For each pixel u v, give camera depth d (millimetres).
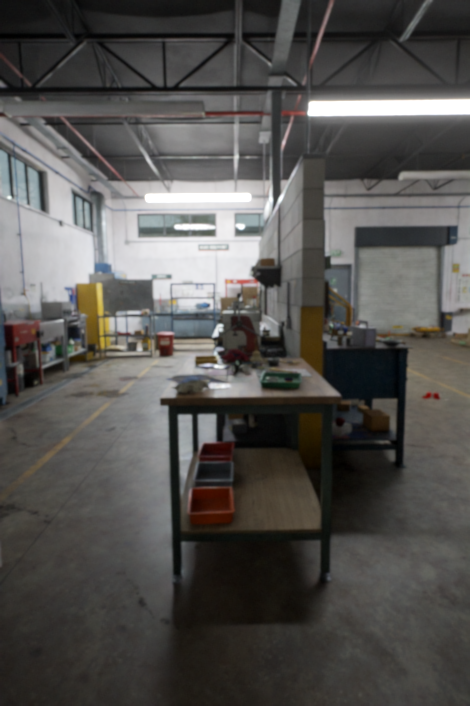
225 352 3556
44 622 1818
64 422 4647
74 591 2004
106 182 10705
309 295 3189
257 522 2115
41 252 8197
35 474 3310
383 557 2235
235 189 12226
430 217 13044
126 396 5798
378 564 2178
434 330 12639
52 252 8693
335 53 6092
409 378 6817
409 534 2444
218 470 2714
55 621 1823
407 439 4009
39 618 1841
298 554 2266
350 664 1599
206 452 3039
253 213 13095
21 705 1456
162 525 2562
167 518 2641
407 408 5070
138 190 12895
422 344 11161
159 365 8284
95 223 11553
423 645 1682
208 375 2430
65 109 5573
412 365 8011
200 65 5571
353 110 5623
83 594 1983
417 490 2982
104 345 10453
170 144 9681
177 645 1691
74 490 3032
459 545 2336
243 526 2080
